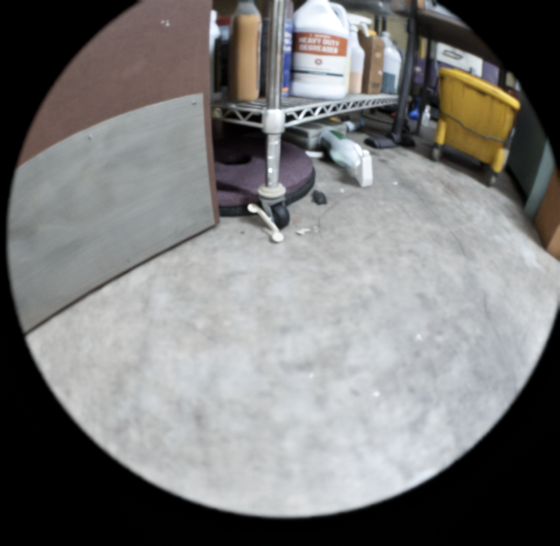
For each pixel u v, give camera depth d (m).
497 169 0.724
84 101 0.203
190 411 0.234
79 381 0.219
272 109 0.370
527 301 0.351
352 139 1.013
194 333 0.323
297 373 0.289
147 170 0.334
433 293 0.390
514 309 0.341
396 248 0.480
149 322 0.327
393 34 1.810
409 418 0.227
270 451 0.204
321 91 0.479
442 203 0.642
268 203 0.473
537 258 0.465
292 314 0.360
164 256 0.436
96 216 0.300
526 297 0.360
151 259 0.427
